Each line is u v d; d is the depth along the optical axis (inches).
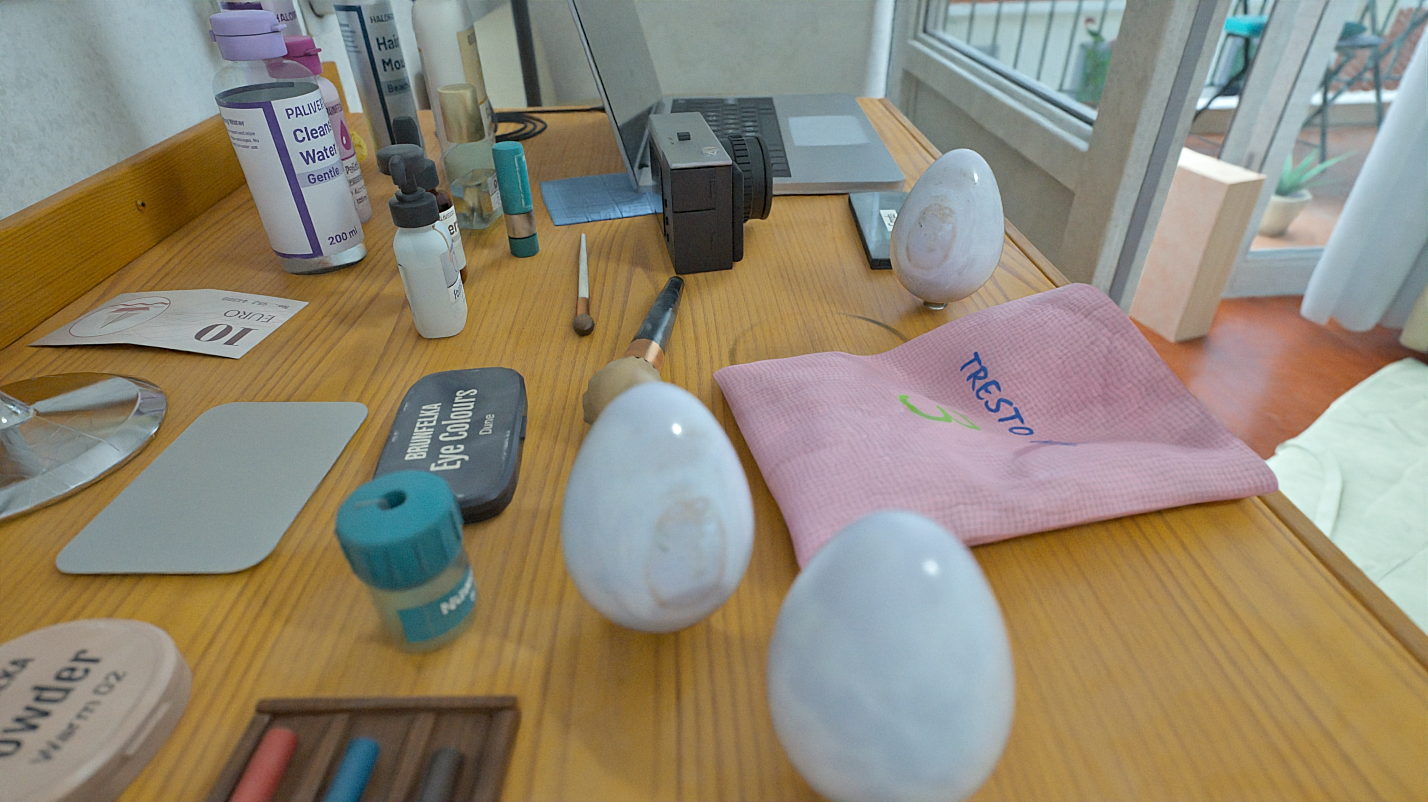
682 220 18.48
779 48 65.26
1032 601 10.41
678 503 8.20
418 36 22.41
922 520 6.69
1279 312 78.23
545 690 9.39
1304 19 68.16
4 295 16.74
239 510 12.00
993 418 13.61
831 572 6.70
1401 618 10.09
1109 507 10.97
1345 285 72.32
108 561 11.14
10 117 17.86
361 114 33.87
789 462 11.68
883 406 12.69
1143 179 33.73
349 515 8.98
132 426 13.63
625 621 8.88
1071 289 14.23
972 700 6.43
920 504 10.52
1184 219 69.66
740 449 13.32
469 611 10.00
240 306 17.94
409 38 43.91
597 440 8.44
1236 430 61.86
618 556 8.34
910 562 6.34
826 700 6.61
